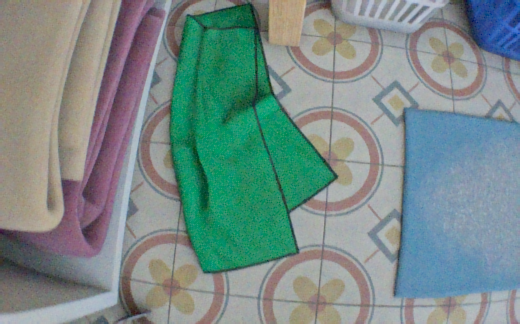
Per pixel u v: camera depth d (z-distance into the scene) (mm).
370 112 509
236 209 474
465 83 523
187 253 464
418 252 459
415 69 526
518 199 476
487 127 501
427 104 513
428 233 465
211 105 500
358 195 482
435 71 526
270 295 452
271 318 445
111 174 379
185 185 466
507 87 524
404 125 505
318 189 483
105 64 356
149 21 419
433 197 477
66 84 293
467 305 445
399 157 495
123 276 456
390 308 447
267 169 488
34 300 245
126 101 397
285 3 429
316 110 509
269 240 467
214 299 451
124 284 453
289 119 505
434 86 520
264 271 460
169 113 508
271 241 467
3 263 348
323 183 485
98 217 380
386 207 479
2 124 239
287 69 524
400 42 537
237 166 486
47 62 250
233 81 514
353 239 469
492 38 492
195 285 455
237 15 544
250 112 483
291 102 512
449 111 511
